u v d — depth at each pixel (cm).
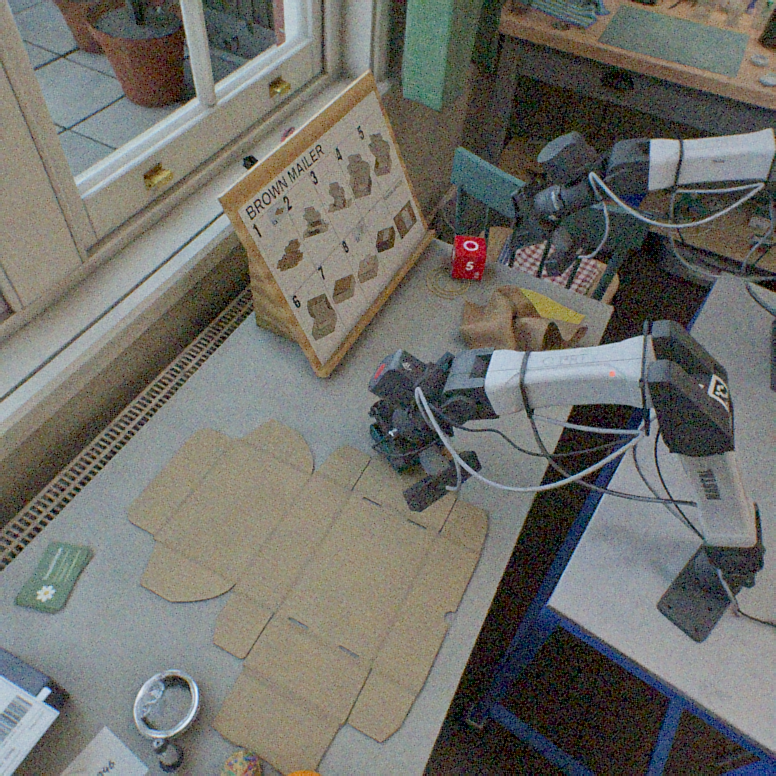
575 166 104.6
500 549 96.0
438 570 92.9
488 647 161.7
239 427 105.6
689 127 255.5
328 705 81.0
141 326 111.0
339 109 112.3
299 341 107.6
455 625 88.5
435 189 237.8
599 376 69.4
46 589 87.1
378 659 84.7
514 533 97.8
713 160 98.2
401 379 80.9
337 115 111.9
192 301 124.6
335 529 95.5
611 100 207.0
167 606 87.2
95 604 86.7
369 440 106.1
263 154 133.8
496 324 114.8
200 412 106.9
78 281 106.6
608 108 264.1
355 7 144.0
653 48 195.7
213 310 132.7
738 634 90.8
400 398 82.3
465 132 243.3
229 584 89.3
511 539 97.1
